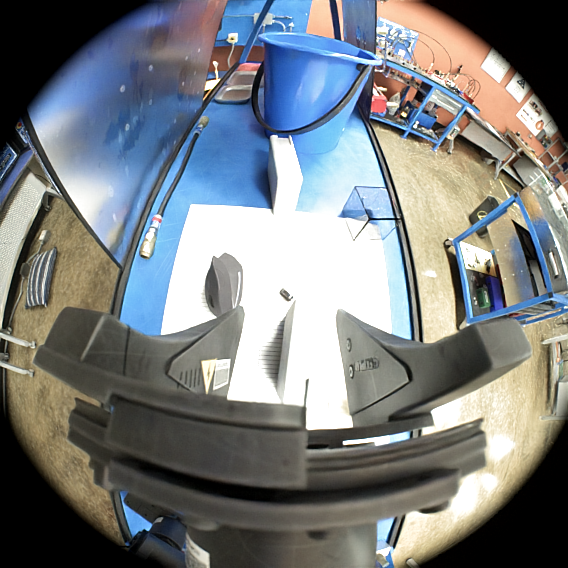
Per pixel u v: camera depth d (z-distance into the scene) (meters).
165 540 0.129
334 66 0.254
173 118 0.339
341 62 0.245
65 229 1.261
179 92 0.301
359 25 0.338
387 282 0.387
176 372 0.059
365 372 0.087
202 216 0.387
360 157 0.506
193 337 0.074
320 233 0.403
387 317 0.363
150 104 0.219
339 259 0.390
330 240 0.401
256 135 0.489
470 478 0.929
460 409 1.162
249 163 0.448
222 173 0.430
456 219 1.801
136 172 0.276
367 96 0.510
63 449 0.699
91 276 1.180
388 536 0.204
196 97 0.419
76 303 1.099
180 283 0.340
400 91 2.234
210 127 0.488
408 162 1.992
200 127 0.457
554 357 1.247
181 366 0.062
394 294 0.381
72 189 0.134
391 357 0.065
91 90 0.092
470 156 2.534
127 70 0.123
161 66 0.184
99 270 1.204
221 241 0.374
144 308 0.318
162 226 0.371
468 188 2.090
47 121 0.063
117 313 0.298
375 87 0.560
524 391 1.245
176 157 0.437
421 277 1.485
